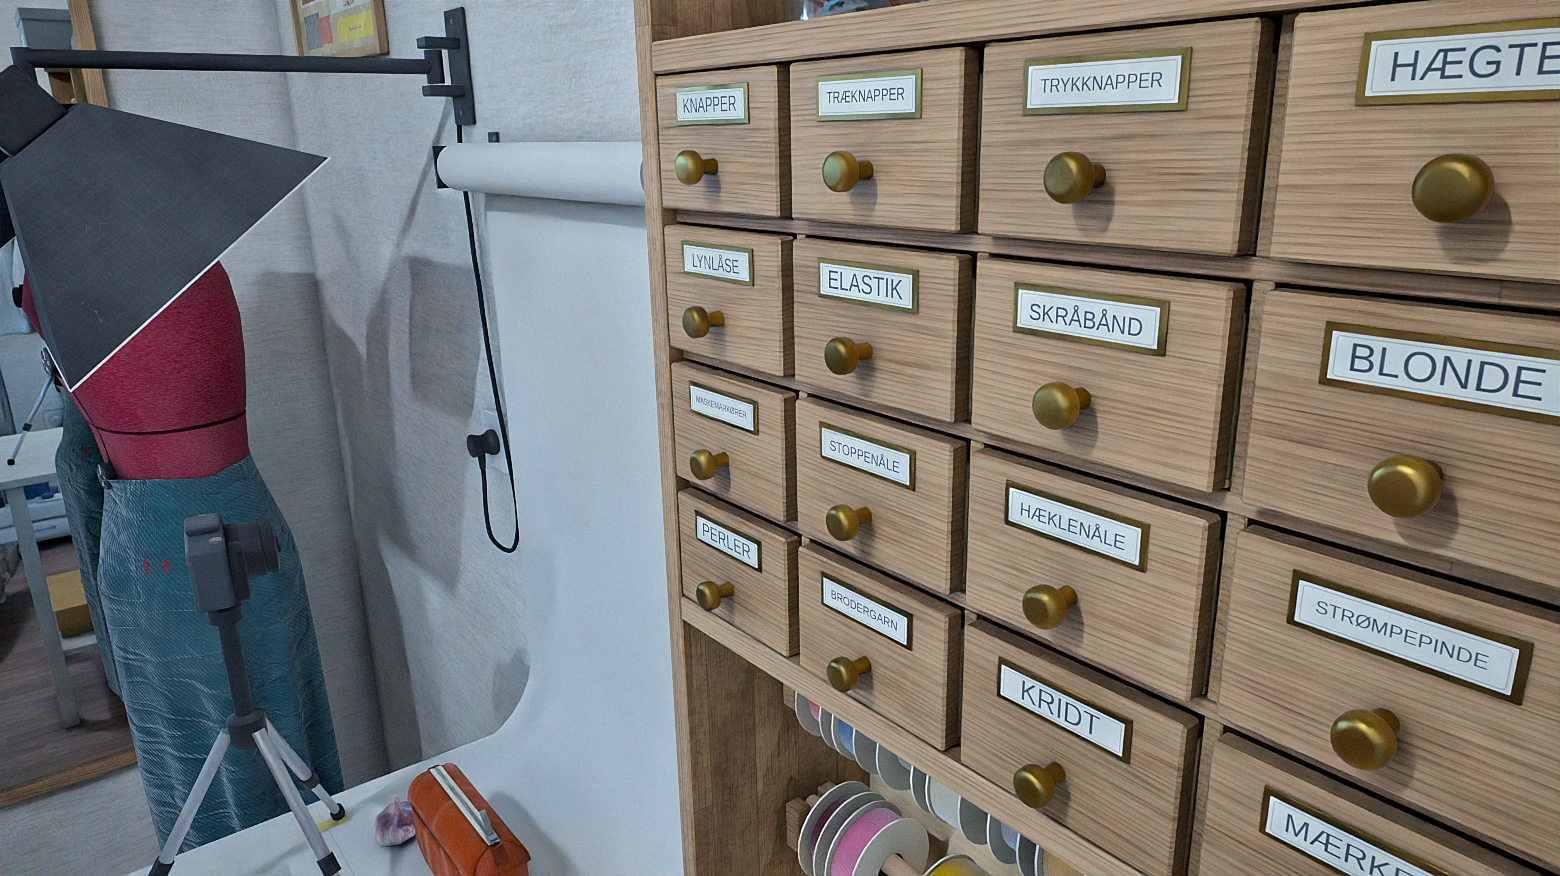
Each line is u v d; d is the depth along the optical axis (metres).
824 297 0.528
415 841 1.233
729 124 0.565
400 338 1.719
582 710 1.325
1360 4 0.316
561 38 1.095
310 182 1.967
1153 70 0.363
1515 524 0.303
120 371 1.441
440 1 1.324
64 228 1.009
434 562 1.811
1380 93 0.307
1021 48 0.406
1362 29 0.309
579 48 1.069
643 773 1.208
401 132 1.528
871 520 0.535
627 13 0.985
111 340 0.999
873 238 0.509
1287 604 0.364
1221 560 0.396
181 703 1.586
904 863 0.757
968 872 0.710
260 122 1.954
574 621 1.295
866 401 0.537
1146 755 0.425
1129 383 0.397
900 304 0.485
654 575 1.100
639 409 1.055
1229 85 0.344
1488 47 0.284
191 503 1.535
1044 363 0.427
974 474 0.471
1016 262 0.433
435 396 1.637
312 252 2.053
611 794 1.240
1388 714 0.341
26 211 1.004
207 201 1.044
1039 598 0.425
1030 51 0.403
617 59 1.015
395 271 1.673
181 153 1.048
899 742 0.551
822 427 0.551
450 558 1.736
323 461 2.160
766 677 0.782
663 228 0.642
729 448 0.628
